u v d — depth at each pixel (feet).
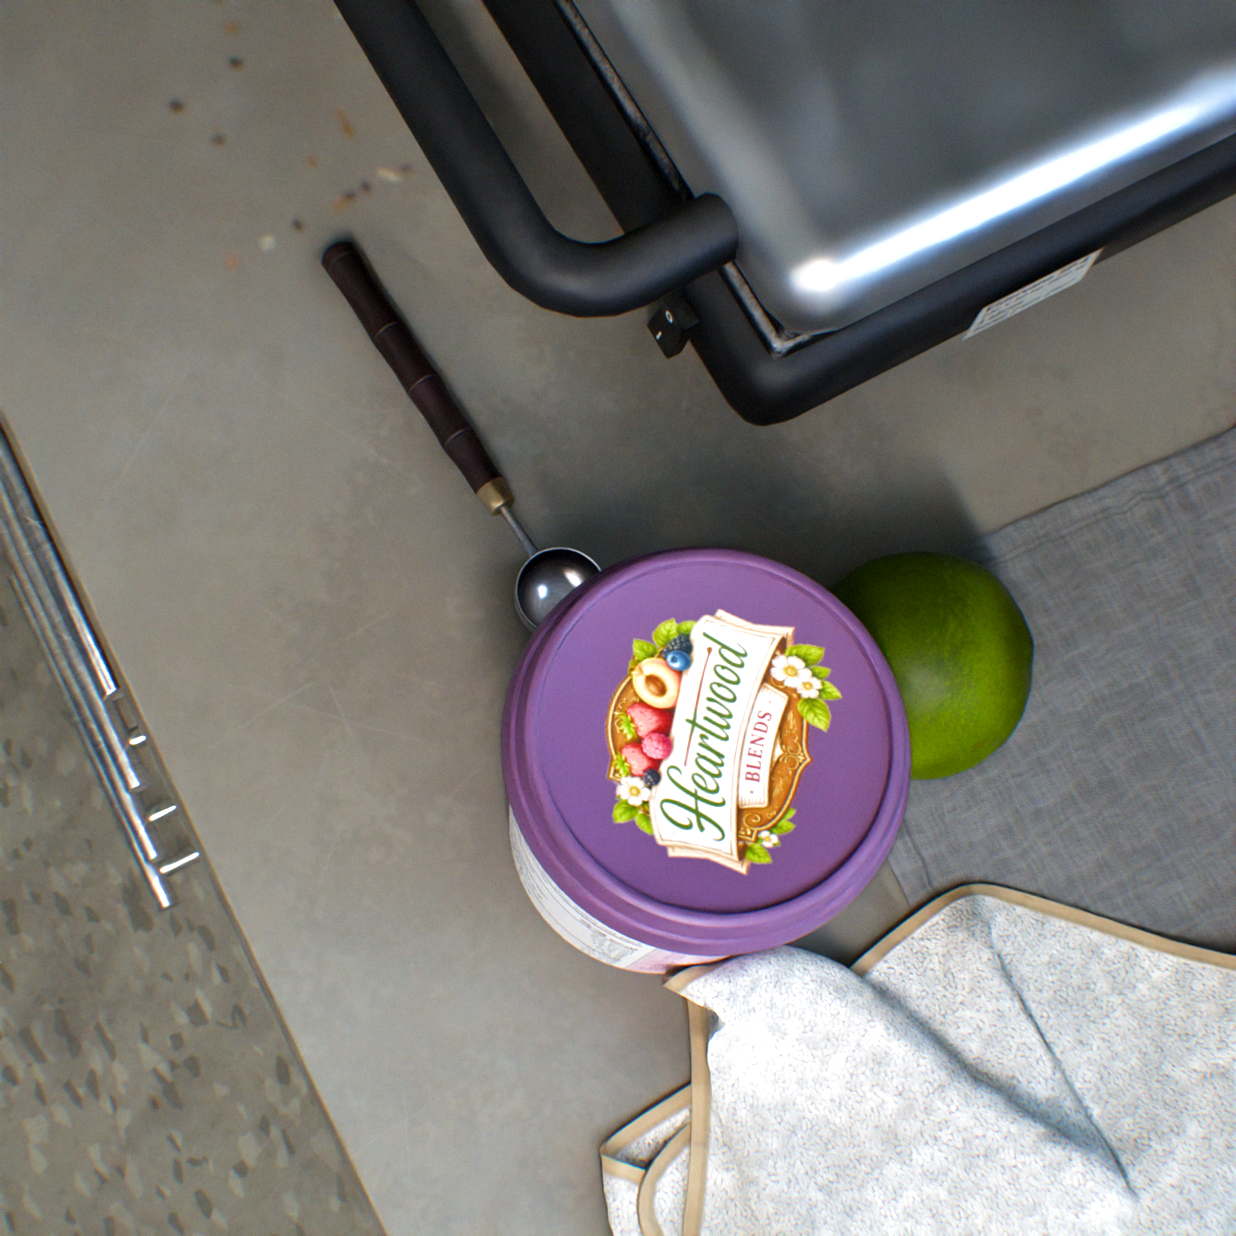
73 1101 5.222
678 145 2.351
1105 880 2.542
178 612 2.496
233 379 2.579
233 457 2.553
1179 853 2.562
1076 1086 2.465
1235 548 2.675
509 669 2.526
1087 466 2.685
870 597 2.380
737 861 2.120
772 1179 2.342
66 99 2.649
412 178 2.676
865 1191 2.332
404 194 2.669
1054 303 2.739
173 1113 5.244
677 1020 2.442
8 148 2.622
